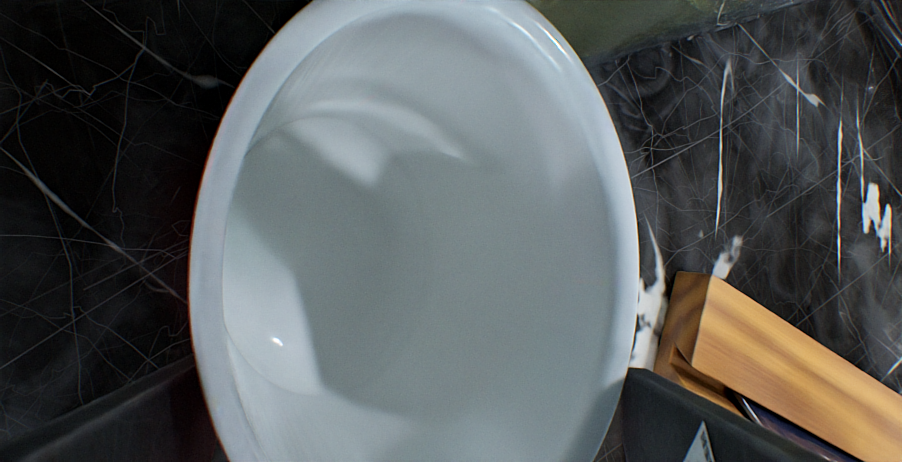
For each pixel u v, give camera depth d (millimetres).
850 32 288
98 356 168
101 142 168
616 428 236
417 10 112
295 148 179
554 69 119
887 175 300
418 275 189
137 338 171
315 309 183
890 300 301
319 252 183
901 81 303
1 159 159
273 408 145
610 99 234
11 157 159
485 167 153
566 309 135
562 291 137
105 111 168
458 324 167
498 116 139
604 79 233
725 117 257
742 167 261
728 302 235
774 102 268
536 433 129
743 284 262
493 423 138
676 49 246
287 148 178
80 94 166
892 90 301
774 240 269
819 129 280
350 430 155
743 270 262
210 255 93
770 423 239
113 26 168
